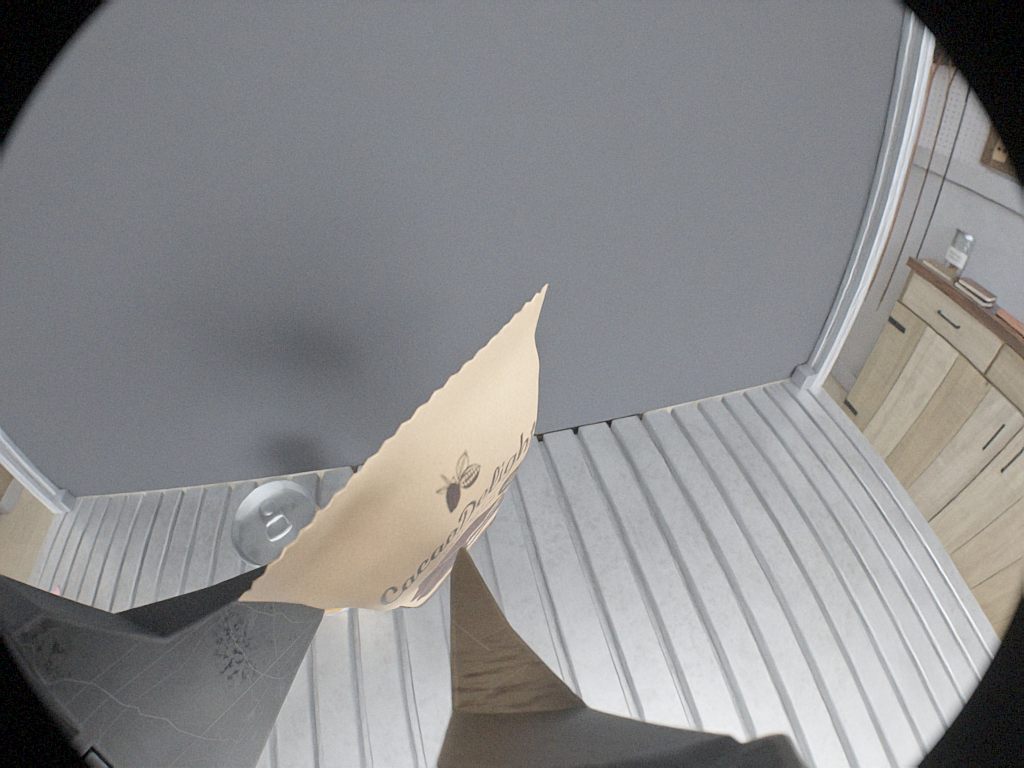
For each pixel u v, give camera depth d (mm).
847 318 376
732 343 401
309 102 178
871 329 1287
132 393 272
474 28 168
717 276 333
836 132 233
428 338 319
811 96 208
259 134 181
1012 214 454
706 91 211
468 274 288
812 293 374
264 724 51
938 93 542
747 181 268
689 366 410
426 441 68
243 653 52
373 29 156
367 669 246
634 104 217
